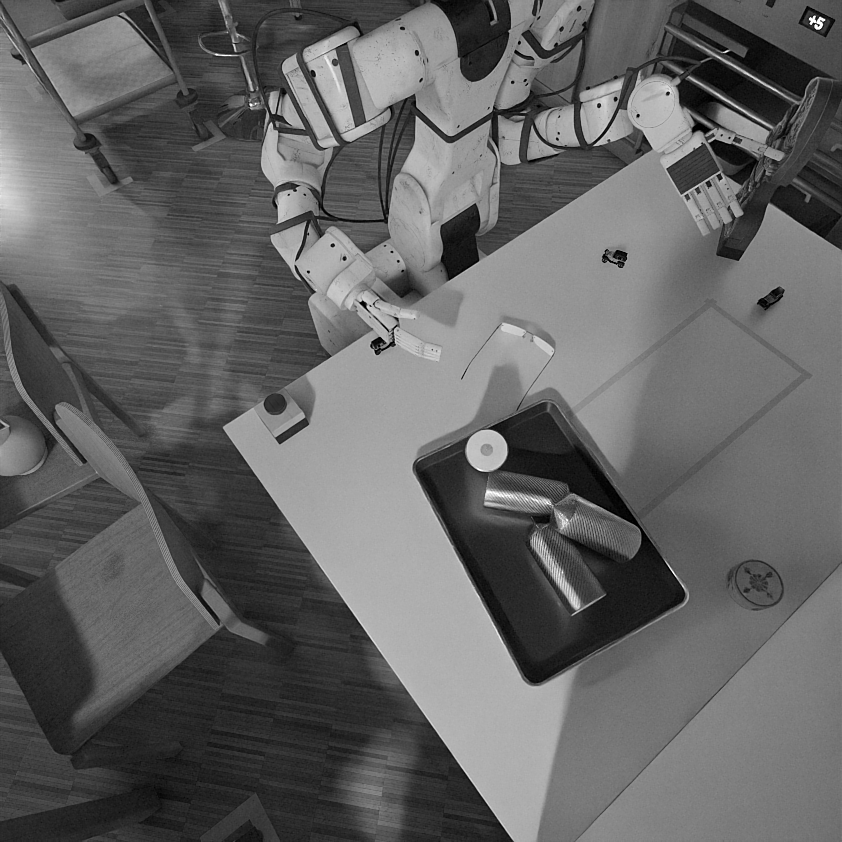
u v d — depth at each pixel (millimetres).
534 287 1232
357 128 895
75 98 2352
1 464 1299
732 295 1203
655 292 1214
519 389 1118
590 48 2278
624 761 830
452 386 1127
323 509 1021
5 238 2406
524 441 1067
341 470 1054
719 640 899
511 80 1165
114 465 1109
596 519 890
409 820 1432
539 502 949
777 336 1153
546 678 861
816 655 698
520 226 2331
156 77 2413
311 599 1686
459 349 1166
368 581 961
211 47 2982
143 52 2503
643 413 1085
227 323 2160
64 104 2244
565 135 1114
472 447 899
